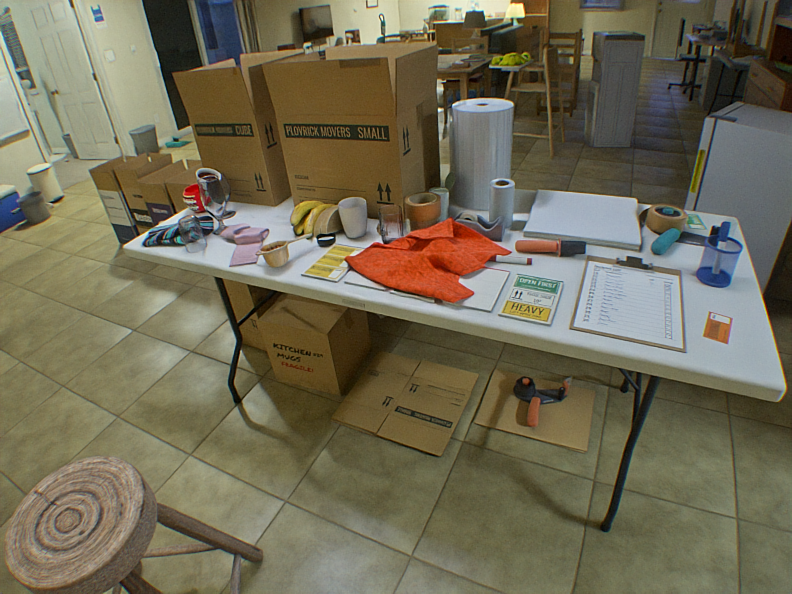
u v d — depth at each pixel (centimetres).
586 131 411.8
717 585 110.3
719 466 140.2
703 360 82.0
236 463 161.8
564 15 894.7
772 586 106.6
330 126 132.5
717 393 165.3
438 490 146.6
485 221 128.4
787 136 155.4
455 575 123.8
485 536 132.2
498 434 162.5
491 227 128.5
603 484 141.5
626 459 123.1
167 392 194.8
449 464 154.4
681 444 149.5
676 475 140.2
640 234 122.8
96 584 72.6
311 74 123.9
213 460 163.5
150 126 528.3
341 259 123.8
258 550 130.5
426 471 153.0
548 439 157.5
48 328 244.6
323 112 130.8
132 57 500.5
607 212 130.4
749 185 175.0
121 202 298.0
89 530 77.9
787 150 157.5
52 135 611.8
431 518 138.8
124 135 515.3
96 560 73.1
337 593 122.2
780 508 124.3
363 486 150.4
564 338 91.4
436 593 120.0
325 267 121.1
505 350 198.1
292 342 177.3
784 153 158.8
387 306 107.5
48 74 502.1
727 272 102.4
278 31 707.7
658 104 533.6
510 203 127.6
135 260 302.8
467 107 130.6
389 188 135.7
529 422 161.1
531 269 113.0
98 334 235.2
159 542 137.6
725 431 150.9
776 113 181.7
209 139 156.6
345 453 162.0
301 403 183.6
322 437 168.7
